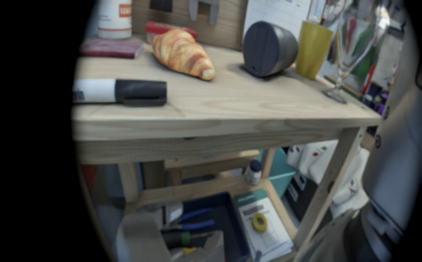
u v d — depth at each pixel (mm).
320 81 441
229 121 165
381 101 1703
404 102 82
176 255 206
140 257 99
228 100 194
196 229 485
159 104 149
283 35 294
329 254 161
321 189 434
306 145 965
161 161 850
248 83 263
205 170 709
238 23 450
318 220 459
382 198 107
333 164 401
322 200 429
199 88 199
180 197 556
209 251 146
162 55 208
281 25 479
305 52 398
